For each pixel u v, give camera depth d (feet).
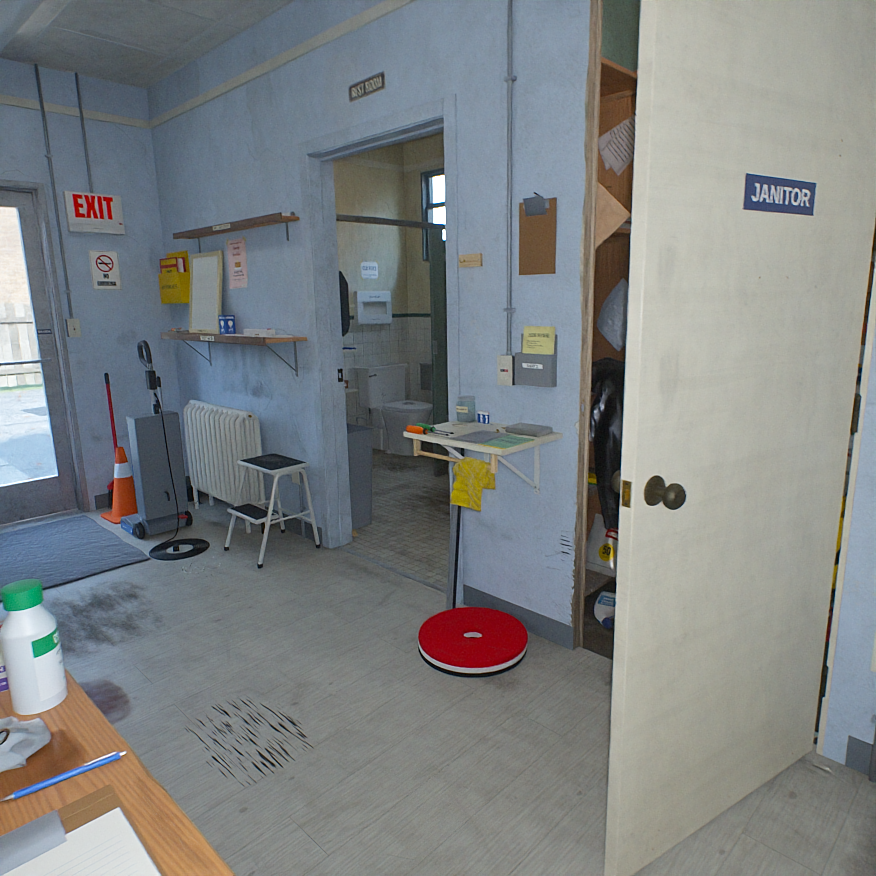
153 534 12.456
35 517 13.698
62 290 13.152
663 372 4.135
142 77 13.110
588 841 5.301
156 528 12.483
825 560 5.734
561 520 7.956
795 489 5.252
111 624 9.073
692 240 4.068
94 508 14.168
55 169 12.779
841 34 4.533
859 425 5.547
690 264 4.097
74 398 13.583
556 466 7.873
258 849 5.289
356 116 9.337
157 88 13.442
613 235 8.792
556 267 7.406
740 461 4.766
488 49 7.562
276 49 10.395
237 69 11.266
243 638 8.621
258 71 10.774
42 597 3.131
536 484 8.121
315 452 11.547
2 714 3.120
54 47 11.503
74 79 12.806
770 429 4.907
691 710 4.987
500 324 8.116
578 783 5.934
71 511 14.049
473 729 6.707
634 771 4.719
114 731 2.978
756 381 4.701
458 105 8.007
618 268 9.183
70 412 13.554
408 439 18.396
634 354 4.025
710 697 5.101
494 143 7.723
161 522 12.553
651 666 4.610
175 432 12.327
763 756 5.740
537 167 7.362
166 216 14.131
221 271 12.687
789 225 4.591
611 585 9.971
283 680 7.645
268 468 10.987
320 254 10.675
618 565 4.379
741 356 4.552
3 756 2.828
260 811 5.684
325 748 6.468
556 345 7.574
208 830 5.490
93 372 13.782
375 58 8.876
